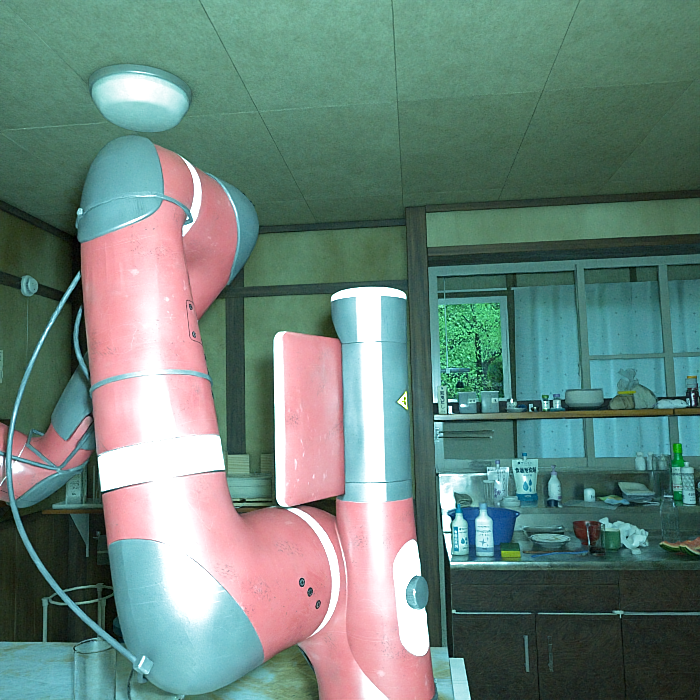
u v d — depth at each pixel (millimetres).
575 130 2428
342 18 1692
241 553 540
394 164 2722
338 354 662
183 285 580
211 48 1816
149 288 558
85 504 3271
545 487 3296
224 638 509
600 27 1763
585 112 2279
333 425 643
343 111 2223
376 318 651
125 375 535
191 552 512
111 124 2277
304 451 601
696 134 2493
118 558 518
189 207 636
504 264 3479
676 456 3147
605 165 2796
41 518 3309
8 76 1938
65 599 538
